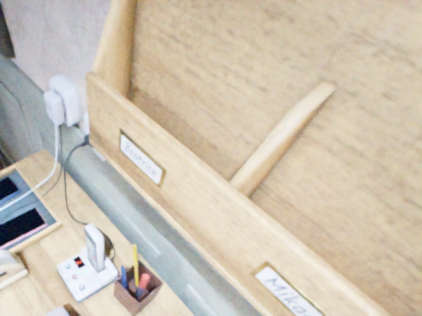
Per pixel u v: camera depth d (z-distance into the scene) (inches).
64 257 25.52
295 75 8.14
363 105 7.26
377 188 8.01
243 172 9.28
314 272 8.36
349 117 7.64
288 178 10.09
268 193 11.14
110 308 23.27
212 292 20.23
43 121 30.35
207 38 9.71
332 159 8.56
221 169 12.49
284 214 11.06
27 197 28.35
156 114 14.05
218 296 19.83
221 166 12.39
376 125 7.26
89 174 27.67
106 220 27.18
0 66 31.31
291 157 9.57
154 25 11.22
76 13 15.53
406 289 8.86
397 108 6.76
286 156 9.70
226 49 9.38
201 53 10.21
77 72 18.90
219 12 8.92
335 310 8.49
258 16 8.09
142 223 23.68
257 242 9.63
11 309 23.49
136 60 13.12
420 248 7.95
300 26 7.43
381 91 6.83
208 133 11.98
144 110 14.65
